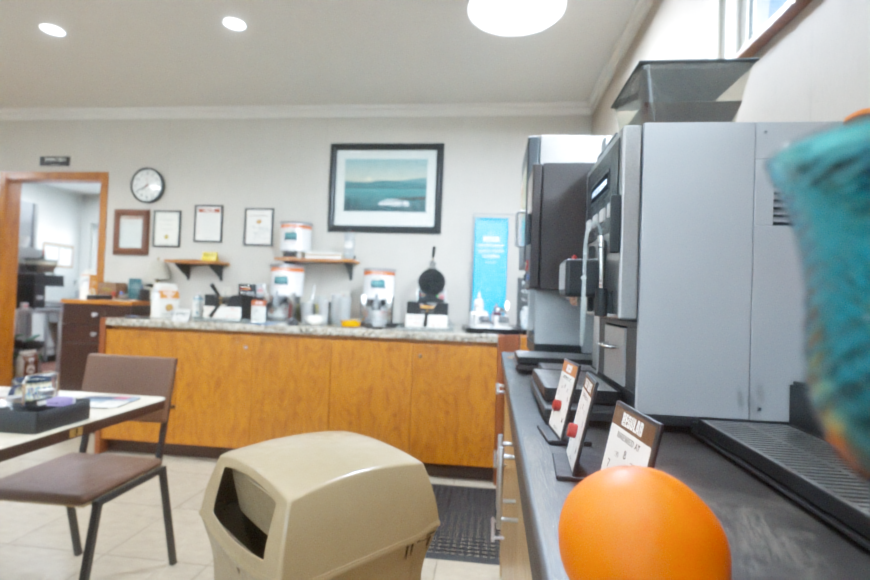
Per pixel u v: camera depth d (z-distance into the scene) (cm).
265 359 311.4
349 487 105.0
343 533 101.4
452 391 297.2
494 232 366.8
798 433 70.8
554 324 162.4
